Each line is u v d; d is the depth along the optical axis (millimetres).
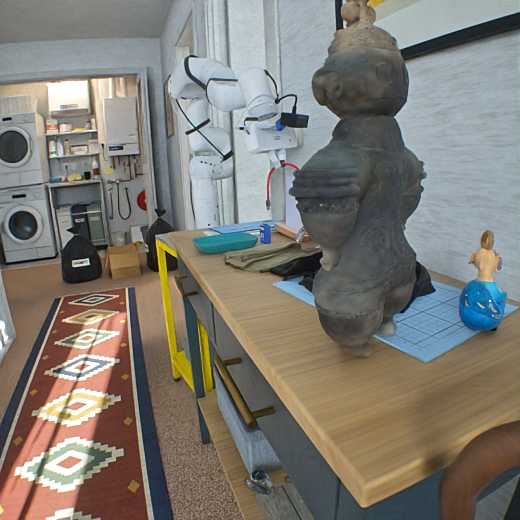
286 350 395
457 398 290
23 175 3852
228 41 1903
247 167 2087
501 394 287
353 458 239
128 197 4695
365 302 319
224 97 929
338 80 285
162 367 1819
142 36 3676
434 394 300
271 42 1131
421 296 514
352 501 265
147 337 2150
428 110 607
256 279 636
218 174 1336
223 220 2161
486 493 344
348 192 275
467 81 518
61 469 1132
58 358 1894
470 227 563
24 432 1304
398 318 449
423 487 286
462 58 516
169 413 1462
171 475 1136
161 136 4068
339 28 772
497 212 510
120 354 1942
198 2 2012
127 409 1478
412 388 312
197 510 999
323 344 404
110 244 4751
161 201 4230
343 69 281
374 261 325
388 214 331
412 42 594
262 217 2192
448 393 299
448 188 595
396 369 344
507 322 418
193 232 1084
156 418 1430
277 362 372
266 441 861
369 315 323
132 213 4762
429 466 234
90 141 4468
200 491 1070
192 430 1359
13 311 2580
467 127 536
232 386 468
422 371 336
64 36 3350
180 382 1686
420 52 572
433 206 635
